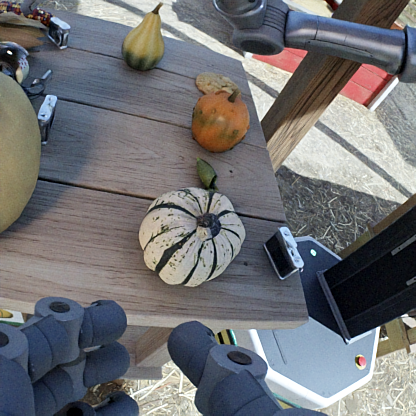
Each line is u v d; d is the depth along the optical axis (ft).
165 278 1.007
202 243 0.984
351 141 7.526
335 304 3.195
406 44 1.640
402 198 7.044
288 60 8.124
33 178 0.857
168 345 0.358
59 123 1.320
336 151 6.898
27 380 0.202
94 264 1.042
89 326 0.311
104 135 1.382
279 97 3.060
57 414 0.320
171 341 0.353
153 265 1.003
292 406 2.765
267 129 3.186
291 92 2.872
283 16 1.815
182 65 1.970
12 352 0.210
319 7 10.254
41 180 1.159
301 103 2.799
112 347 0.374
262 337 2.737
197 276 0.992
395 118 10.253
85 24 1.863
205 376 0.292
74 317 0.295
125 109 1.529
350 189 6.248
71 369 0.319
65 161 1.225
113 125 1.437
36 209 1.063
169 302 1.070
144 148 1.429
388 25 2.161
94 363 0.348
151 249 0.982
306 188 5.654
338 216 5.575
